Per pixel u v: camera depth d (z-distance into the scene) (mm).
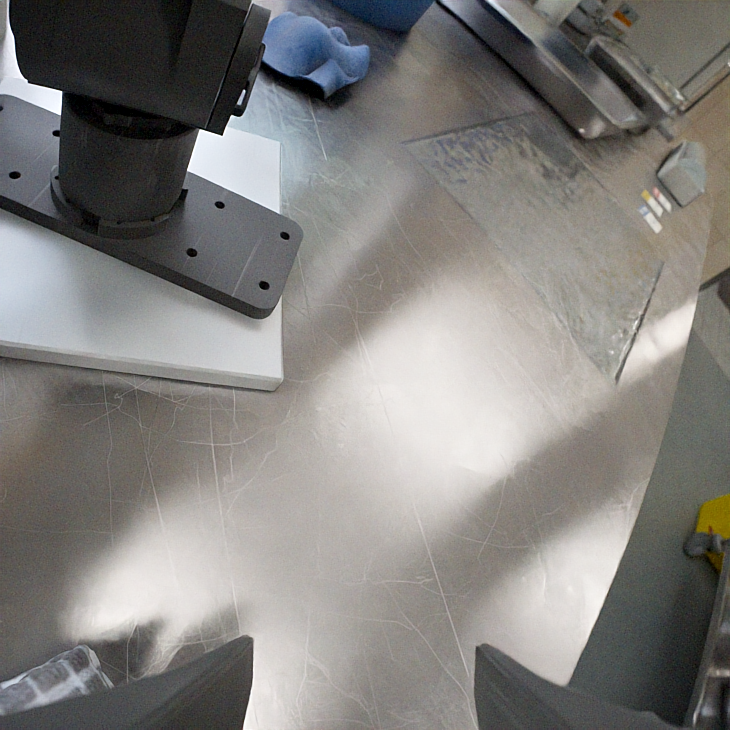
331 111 389
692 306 625
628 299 509
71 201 199
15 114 213
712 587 1805
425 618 232
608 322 458
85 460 190
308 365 265
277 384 239
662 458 1994
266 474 227
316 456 244
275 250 257
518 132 575
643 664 1418
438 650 227
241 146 295
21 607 154
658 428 423
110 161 176
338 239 320
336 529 231
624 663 1380
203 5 107
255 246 251
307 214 317
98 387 205
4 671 141
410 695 210
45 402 191
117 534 184
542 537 292
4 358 189
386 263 332
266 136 334
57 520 174
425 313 329
